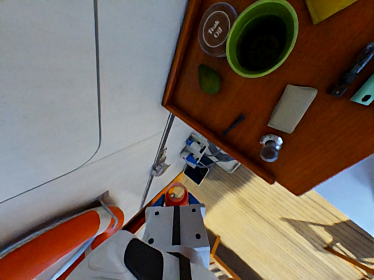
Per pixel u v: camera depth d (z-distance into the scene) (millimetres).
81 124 311
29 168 279
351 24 250
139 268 84
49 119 255
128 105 395
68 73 237
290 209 1371
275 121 358
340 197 469
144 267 87
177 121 736
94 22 225
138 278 80
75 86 257
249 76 268
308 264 1491
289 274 1678
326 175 354
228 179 1634
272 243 1640
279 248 1614
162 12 311
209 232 2218
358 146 304
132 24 276
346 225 1165
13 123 219
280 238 1556
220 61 386
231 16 289
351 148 311
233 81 388
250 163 424
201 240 150
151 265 91
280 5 214
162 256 99
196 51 411
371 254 1147
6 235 334
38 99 226
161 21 322
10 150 237
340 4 241
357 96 263
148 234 156
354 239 1172
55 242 380
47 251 362
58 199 397
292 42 220
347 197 459
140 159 658
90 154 384
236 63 289
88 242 757
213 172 1715
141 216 2923
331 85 291
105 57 273
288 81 325
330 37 268
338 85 272
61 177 360
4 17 159
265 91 357
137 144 557
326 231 1268
